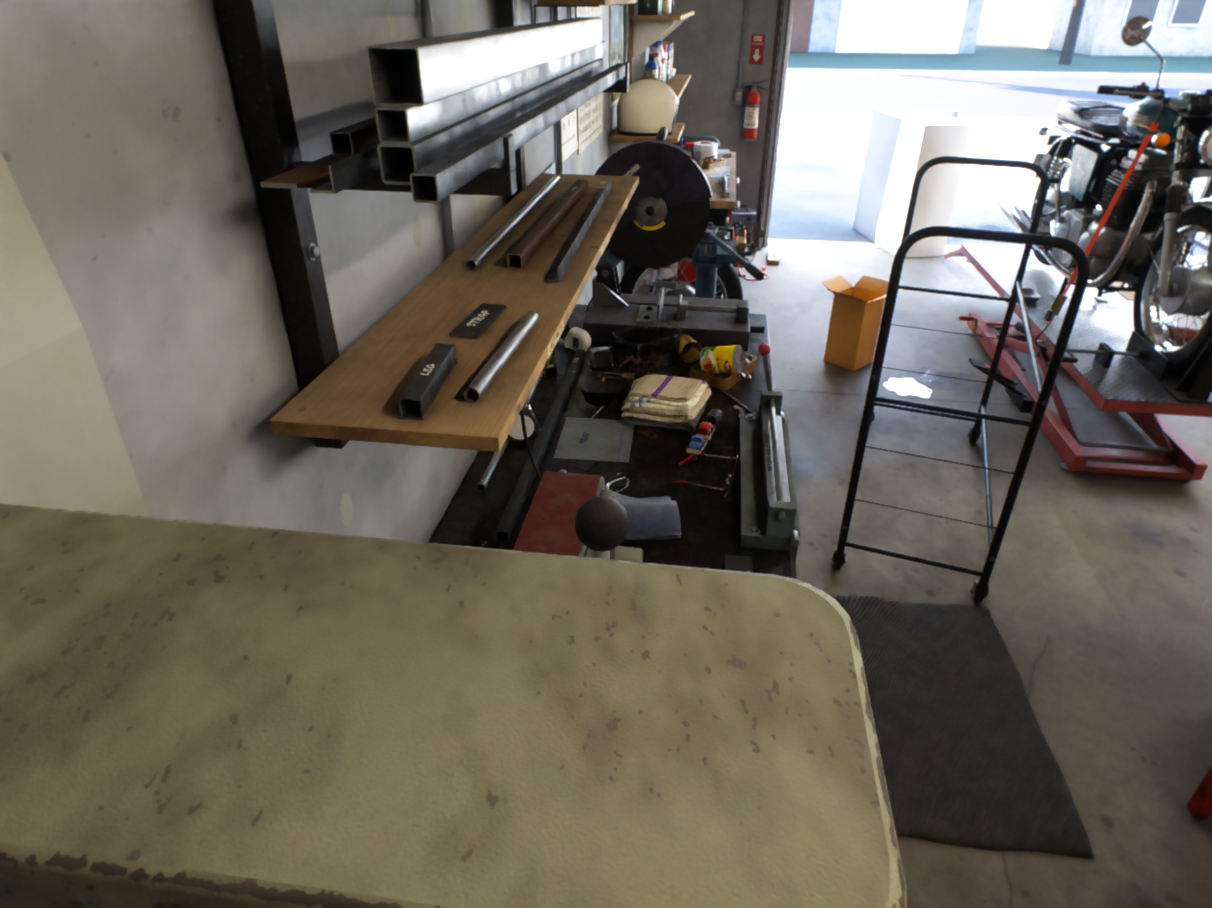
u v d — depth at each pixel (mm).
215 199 796
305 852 288
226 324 829
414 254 1331
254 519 909
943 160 3114
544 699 351
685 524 1555
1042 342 3530
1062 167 4268
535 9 1978
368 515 1224
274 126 818
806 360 4467
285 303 923
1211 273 3007
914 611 2633
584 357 2258
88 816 300
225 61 796
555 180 1869
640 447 1820
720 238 3245
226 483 850
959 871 1861
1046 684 2368
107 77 647
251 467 895
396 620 395
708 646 380
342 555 440
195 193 765
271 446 933
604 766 321
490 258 1361
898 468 3448
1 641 381
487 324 1077
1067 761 2130
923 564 2865
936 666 2422
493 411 861
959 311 5178
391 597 410
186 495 785
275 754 325
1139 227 3301
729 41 5751
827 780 316
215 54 780
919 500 3229
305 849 289
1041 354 3913
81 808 303
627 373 2145
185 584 418
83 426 648
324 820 299
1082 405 3992
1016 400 3897
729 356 2066
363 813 302
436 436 821
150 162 702
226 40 781
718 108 5991
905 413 3904
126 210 678
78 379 640
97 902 292
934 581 2782
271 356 919
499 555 441
